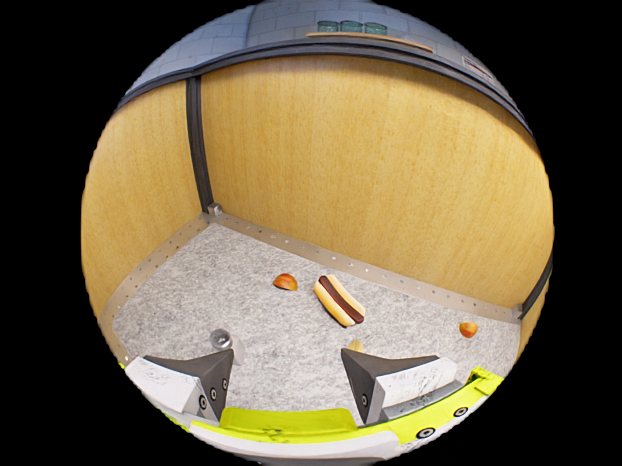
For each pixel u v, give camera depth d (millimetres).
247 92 454
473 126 295
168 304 439
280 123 476
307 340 420
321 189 538
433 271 525
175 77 372
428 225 464
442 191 405
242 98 469
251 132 522
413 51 236
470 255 448
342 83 365
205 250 605
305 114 439
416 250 515
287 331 434
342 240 602
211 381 73
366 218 530
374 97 359
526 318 358
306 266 588
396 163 421
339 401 314
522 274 378
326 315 472
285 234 687
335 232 597
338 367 374
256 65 398
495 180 327
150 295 446
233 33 771
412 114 346
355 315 424
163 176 541
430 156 378
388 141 401
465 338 404
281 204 623
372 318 469
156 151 479
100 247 346
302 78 388
